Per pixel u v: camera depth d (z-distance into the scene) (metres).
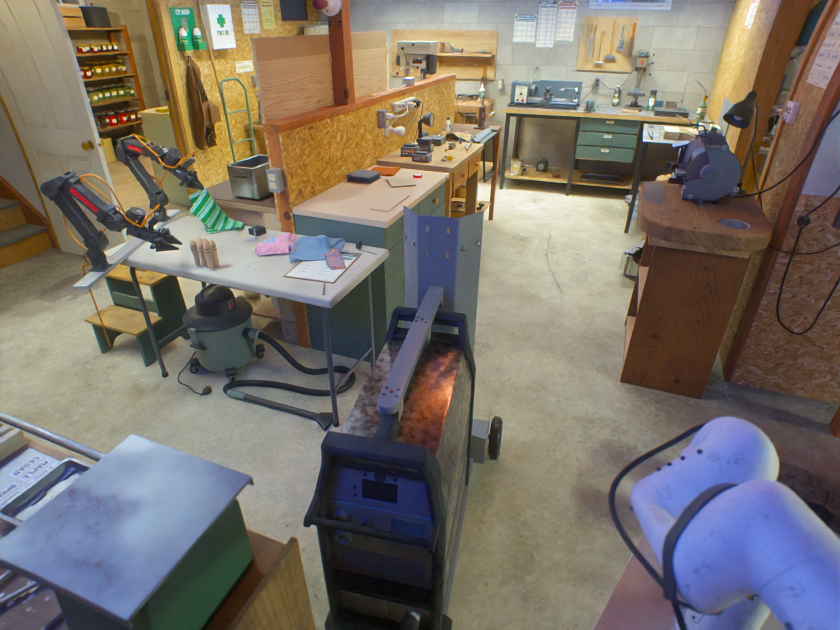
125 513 0.686
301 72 2.536
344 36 2.672
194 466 0.761
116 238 3.828
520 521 1.932
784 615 0.420
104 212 1.978
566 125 5.728
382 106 3.224
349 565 1.356
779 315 2.410
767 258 2.354
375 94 3.187
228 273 2.127
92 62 6.432
